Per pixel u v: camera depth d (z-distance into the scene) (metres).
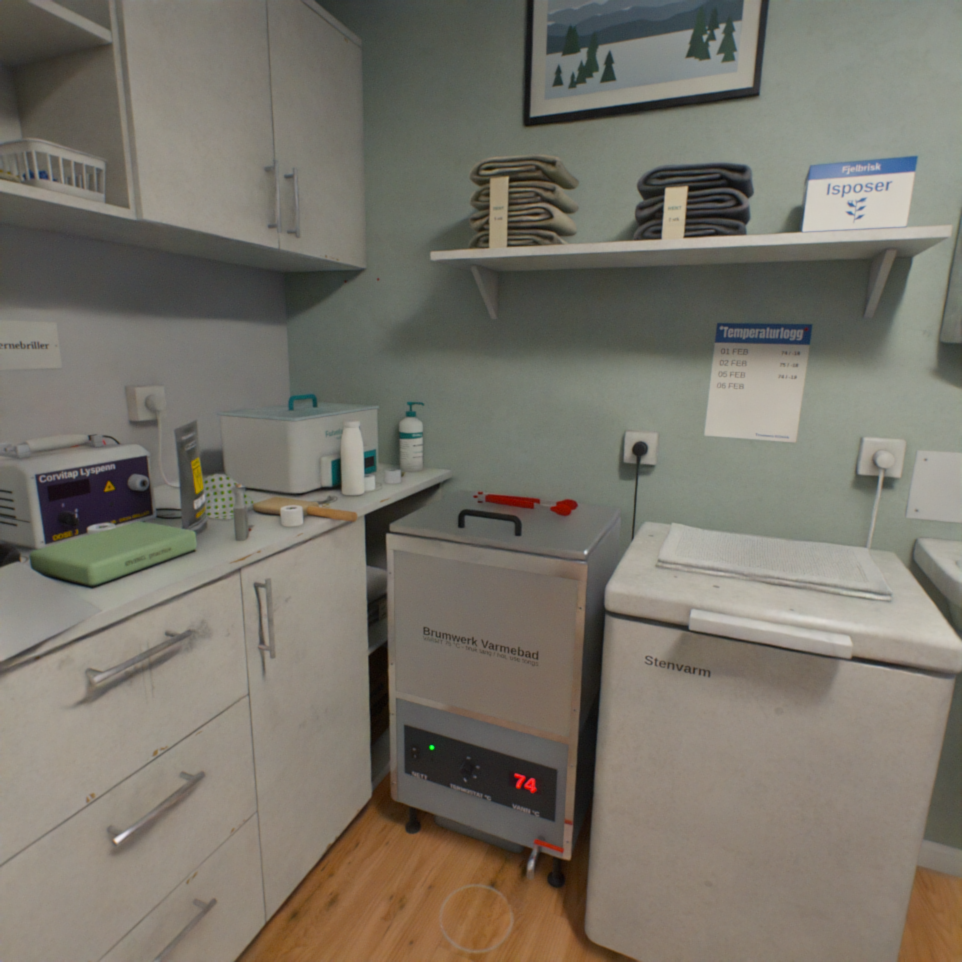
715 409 1.523
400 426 1.801
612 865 1.219
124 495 1.192
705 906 1.155
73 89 1.143
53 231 1.291
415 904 1.401
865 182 1.173
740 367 1.483
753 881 1.107
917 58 1.244
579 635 1.277
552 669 1.320
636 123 1.471
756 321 1.451
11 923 0.782
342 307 1.897
